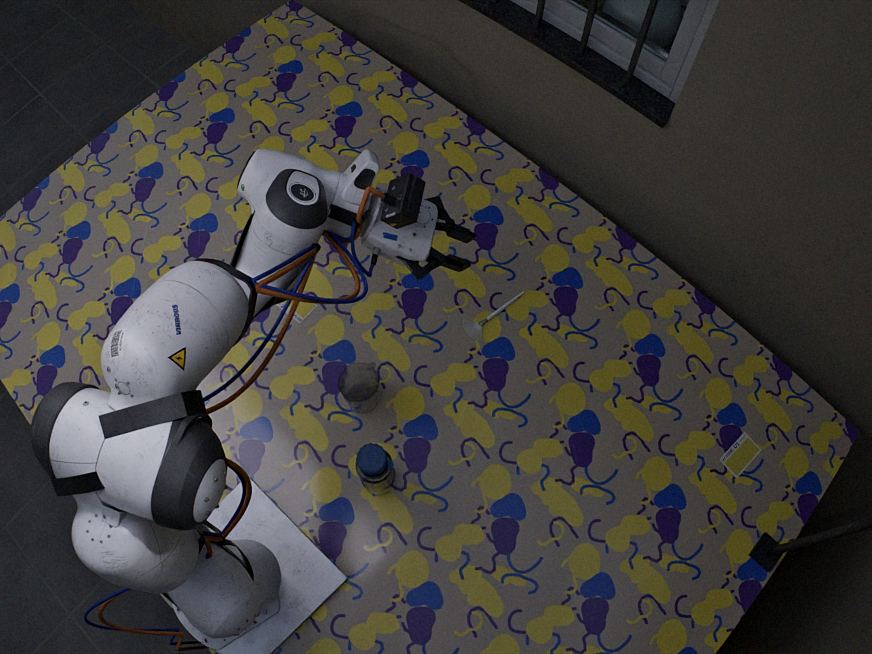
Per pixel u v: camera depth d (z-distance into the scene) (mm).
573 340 1433
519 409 1372
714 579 1237
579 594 1229
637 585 1235
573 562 1253
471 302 1464
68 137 2673
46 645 1877
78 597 1948
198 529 816
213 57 1749
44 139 2672
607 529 1278
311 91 1695
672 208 1506
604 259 1512
